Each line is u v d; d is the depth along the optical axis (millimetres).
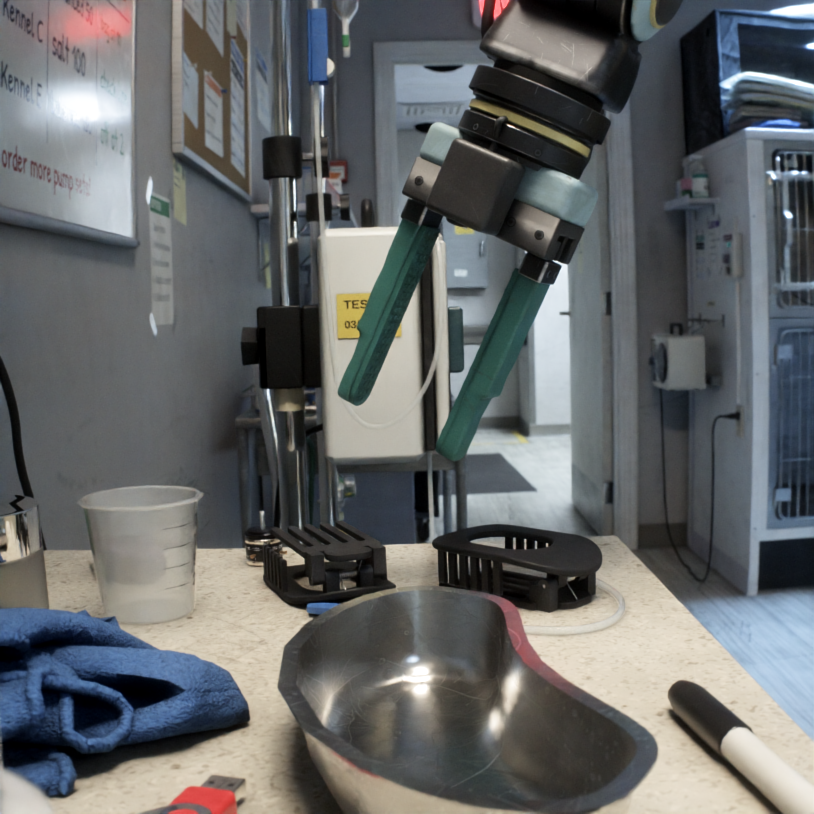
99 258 1201
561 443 7639
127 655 357
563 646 448
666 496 4336
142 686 370
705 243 3948
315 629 370
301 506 885
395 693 396
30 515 441
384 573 530
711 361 3943
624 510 4325
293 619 500
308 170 2675
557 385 8004
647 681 399
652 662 421
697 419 4160
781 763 288
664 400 4296
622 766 268
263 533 605
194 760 336
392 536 2638
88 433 1141
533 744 315
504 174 449
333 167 4114
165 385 1558
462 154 457
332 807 302
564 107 450
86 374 1140
